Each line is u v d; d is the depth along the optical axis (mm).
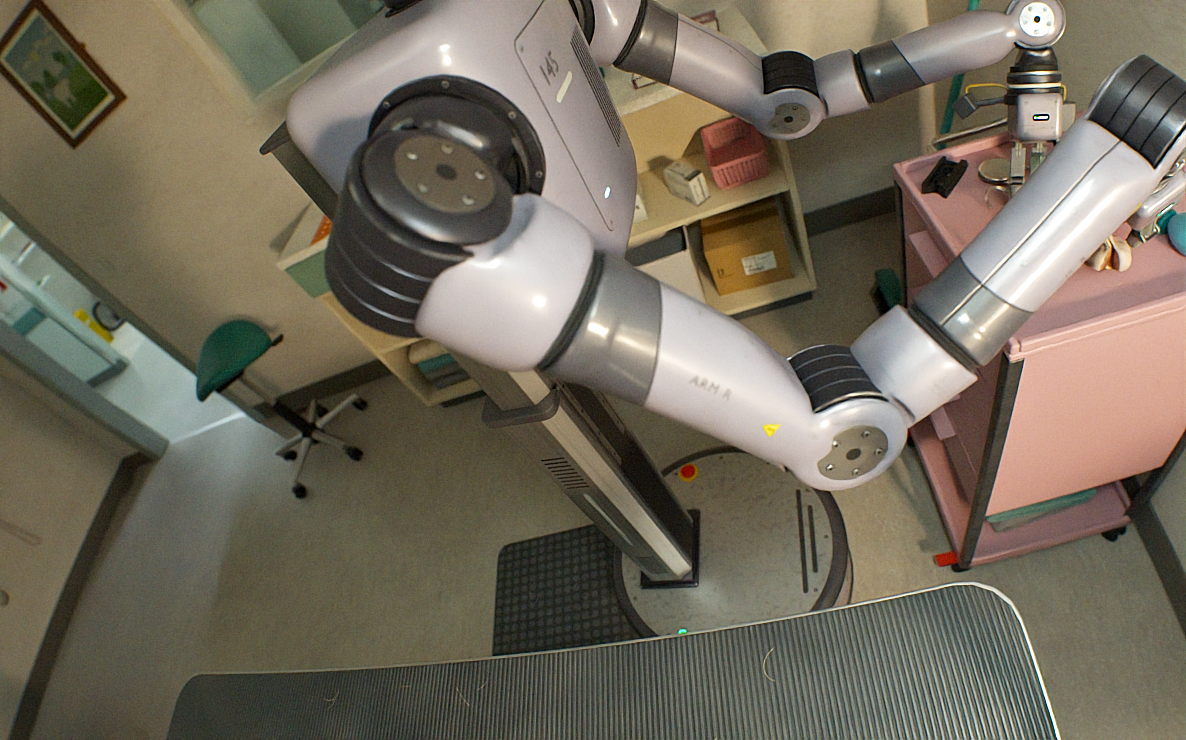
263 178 1837
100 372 4516
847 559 1121
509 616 1627
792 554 1159
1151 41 670
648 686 571
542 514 1812
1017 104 580
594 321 338
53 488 2729
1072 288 652
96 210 1868
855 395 393
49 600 2533
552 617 1573
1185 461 881
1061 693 993
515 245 310
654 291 360
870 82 650
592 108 486
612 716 566
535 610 1606
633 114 1713
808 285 1809
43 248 1966
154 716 1937
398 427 2372
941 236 769
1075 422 761
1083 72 876
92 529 2886
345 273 315
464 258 300
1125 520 1039
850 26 1503
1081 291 644
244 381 2138
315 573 2056
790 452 406
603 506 951
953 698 453
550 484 1872
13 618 2318
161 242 2008
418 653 1676
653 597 1224
